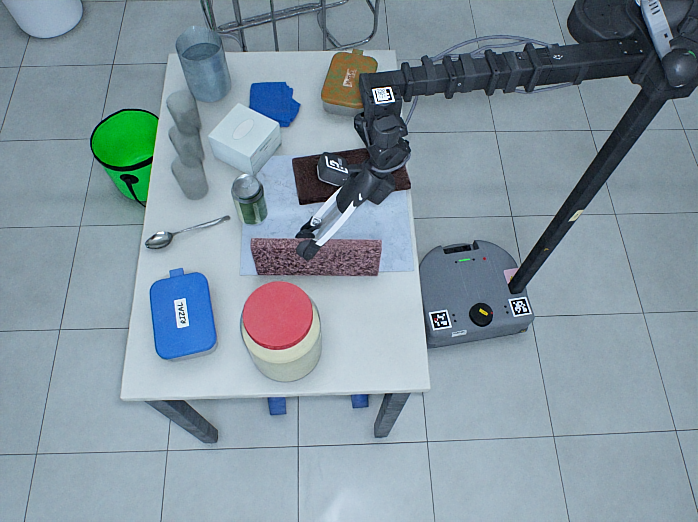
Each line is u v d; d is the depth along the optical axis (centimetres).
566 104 235.0
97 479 166.4
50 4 232.2
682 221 210.8
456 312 175.4
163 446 171.1
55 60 240.1
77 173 214.5
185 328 107.1
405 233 123.3
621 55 92.7
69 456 169.1
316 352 103.9
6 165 215.5
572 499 166.8
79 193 210.5
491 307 176.4
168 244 119.9
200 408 176.4
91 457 169.2
